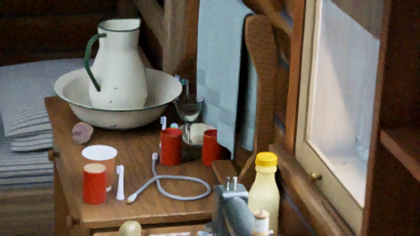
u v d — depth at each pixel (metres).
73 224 2.668
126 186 2.646
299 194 2.314
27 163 3.402
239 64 2.525
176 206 2.558
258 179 2.347
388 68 1.332
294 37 2.387
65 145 2.856
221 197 2.083
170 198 2.595
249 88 2.580
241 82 2.674
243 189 2.105
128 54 2.921
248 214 2.028
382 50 1.329
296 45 2.377
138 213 2.518
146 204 2.561
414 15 1.315
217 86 2.727
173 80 3.068
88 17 4.190
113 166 2.604
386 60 1.328
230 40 2.583
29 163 3.404
